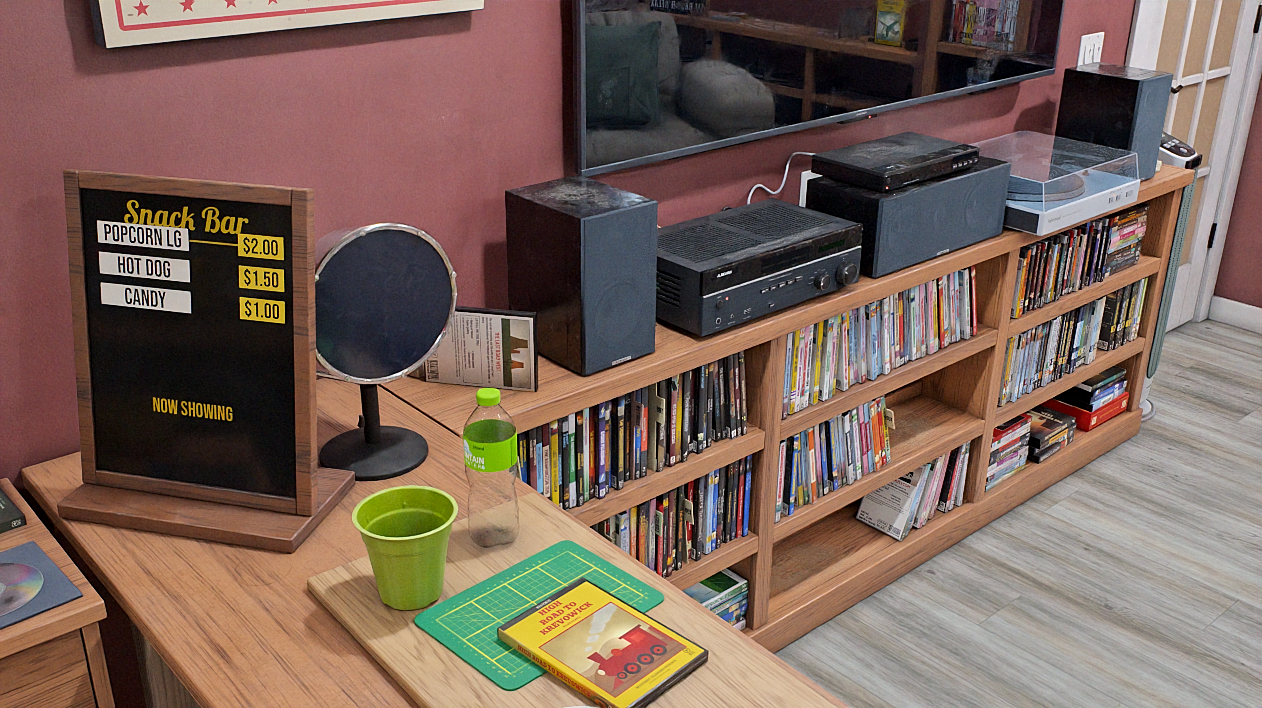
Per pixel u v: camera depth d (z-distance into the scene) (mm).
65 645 1411
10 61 1530
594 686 1228
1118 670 2549
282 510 1548
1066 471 3290
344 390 1937
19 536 1535
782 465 2425
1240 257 4254
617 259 1949
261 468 1547
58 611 1390
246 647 1332
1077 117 3098
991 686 2498
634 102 2158
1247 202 4187
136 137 1664
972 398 2926
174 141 1700
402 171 1963
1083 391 3348
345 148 1882
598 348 1983
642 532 2198
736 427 2298
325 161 1866
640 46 2127
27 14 1526
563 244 1932
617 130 2152
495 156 2077
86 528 1553
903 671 2541
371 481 1670
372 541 1321
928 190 2451
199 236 1494
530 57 2061
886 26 2564
